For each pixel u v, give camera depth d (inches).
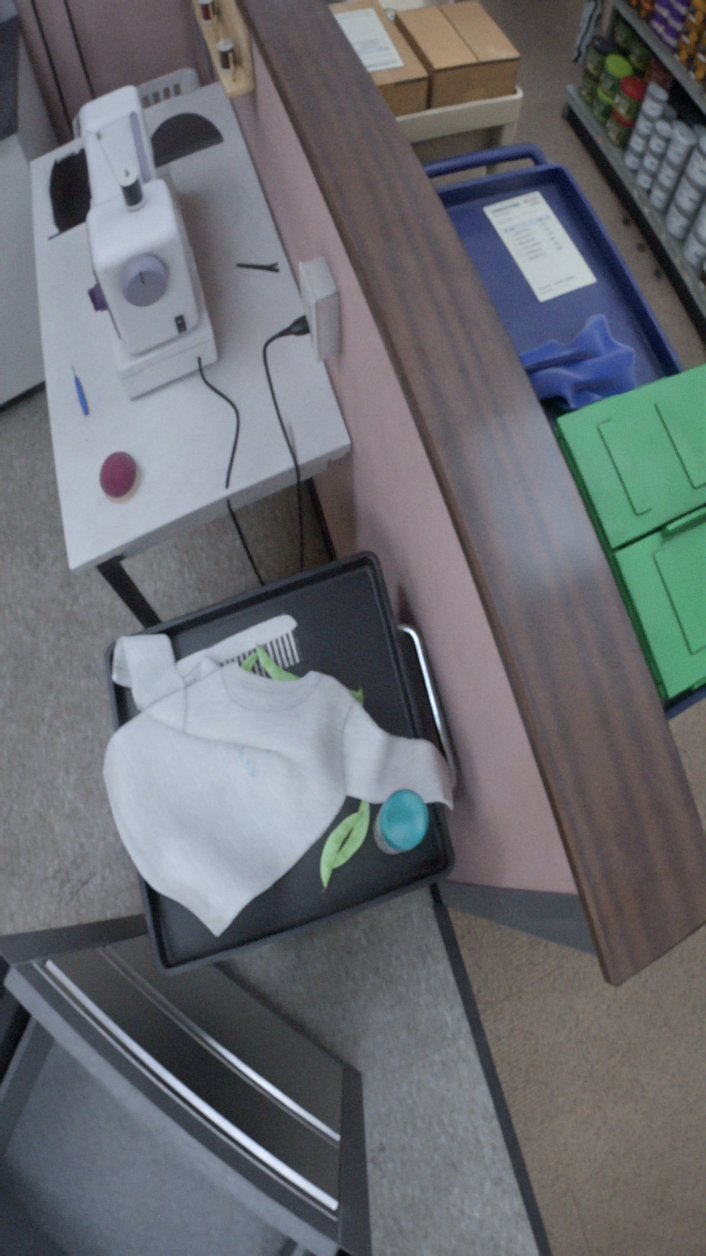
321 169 26.50
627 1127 55.26
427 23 42.70
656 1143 54.62
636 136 76.44
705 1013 58.04
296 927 29.60
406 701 33.44
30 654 67.48
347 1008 58.84
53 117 64.03
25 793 63.53
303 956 60.11
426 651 35.92
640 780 19.77
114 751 31.41
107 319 42.92
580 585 21.46
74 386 41.44
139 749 31.82
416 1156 55.05
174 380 41.44
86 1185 32.59
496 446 22.78
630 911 18.71
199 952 30.25
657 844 19.24
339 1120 38.98
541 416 23.16
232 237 44.84
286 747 30.44
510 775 26.02
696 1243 51.07
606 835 19.34
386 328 24.13
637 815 19.49
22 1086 32.23
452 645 29.87
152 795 30.96
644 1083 56.41
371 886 31.22
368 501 40.65
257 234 44.89
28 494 72.54
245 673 32.88
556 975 59.57
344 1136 36.83
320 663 34.07
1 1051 28.90
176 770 31.82
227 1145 26.58
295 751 30.43
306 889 31.15
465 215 43.09
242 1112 30.98
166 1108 25.96
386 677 33.91
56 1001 27.32
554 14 101.51
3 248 55.43
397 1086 56.90
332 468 52.10
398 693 33.70
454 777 33.60
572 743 20.09
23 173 50.04
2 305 60.93
